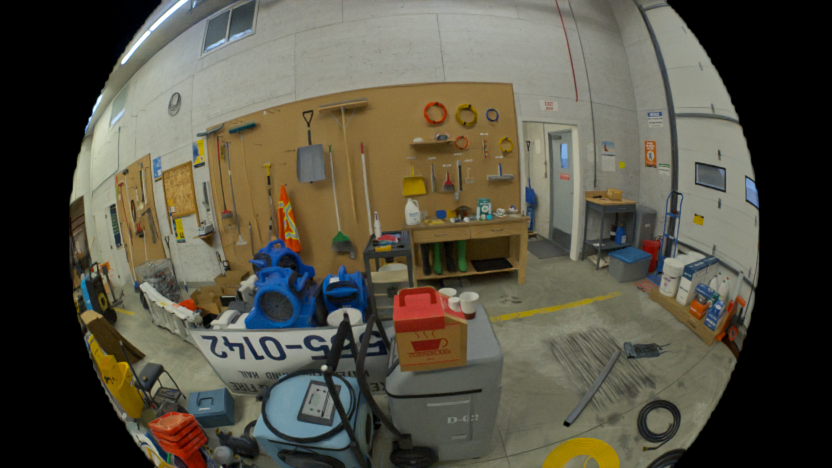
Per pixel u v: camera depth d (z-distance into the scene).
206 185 3.246
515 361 1.978
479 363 0.937
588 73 2.972
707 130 1.626
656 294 2.220
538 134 4.700
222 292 3.114
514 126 3.213
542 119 3.181
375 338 1.503
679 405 0.914
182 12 1.819
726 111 1.020
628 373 1.481
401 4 2.713
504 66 2.992
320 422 0.947
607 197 3.394
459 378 0.953
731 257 1.463
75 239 4.045
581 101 3.103
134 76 2.451
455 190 3.358
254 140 3.141
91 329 0.936
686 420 0.725
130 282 3.959
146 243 3.469
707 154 1.758
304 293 1.999
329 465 0.856
